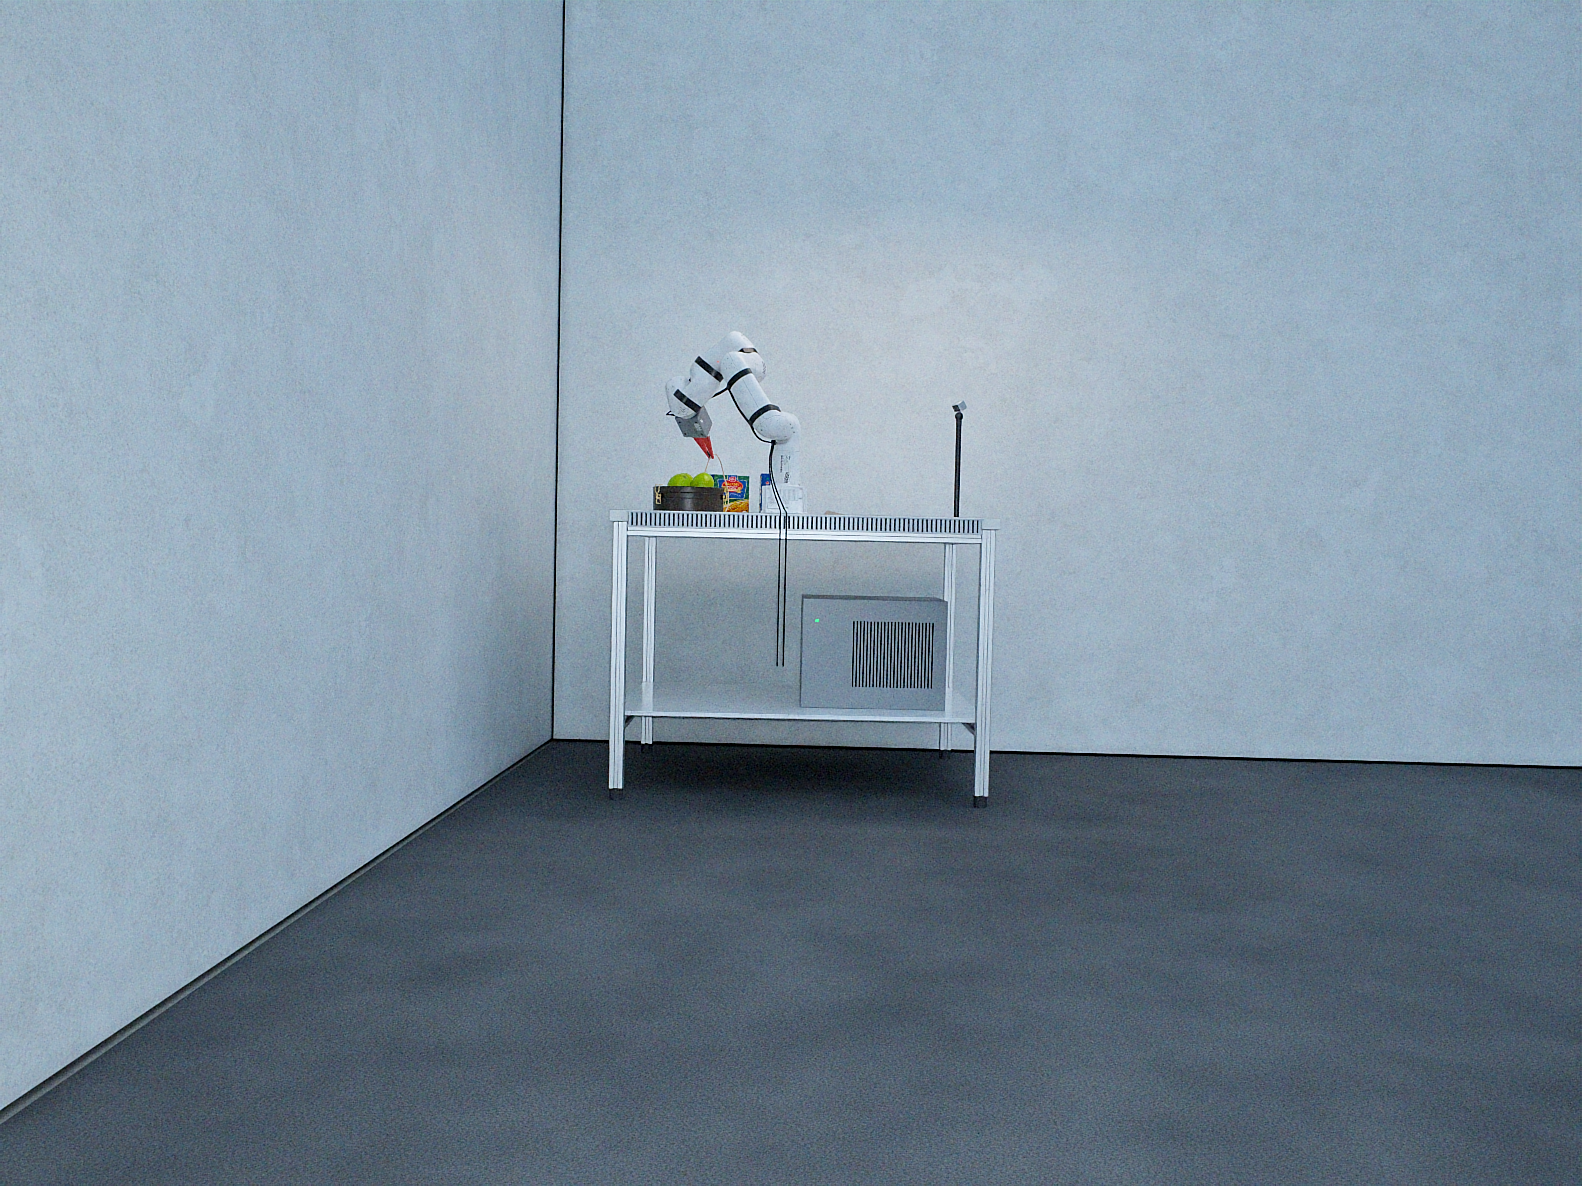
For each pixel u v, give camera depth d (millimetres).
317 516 2573
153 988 1990
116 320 1845
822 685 3910
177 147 2002
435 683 3360
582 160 4674
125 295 1867
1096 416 4654
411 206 3086
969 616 4693
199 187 2073
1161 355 4639
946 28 4620
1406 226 4599
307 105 2479
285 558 2429
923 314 4659
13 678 1633
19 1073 1664
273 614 2383
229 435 2195
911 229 4649
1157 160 4615
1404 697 4658
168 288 1985
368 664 2874
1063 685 4692
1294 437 4636
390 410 2976
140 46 1891
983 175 4635
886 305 4661
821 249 4661
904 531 3659
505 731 4089
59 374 1714
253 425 2283
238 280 2214
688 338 4686
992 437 4667
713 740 4736
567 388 4705
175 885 2050
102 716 1834
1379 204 4598
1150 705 4686
